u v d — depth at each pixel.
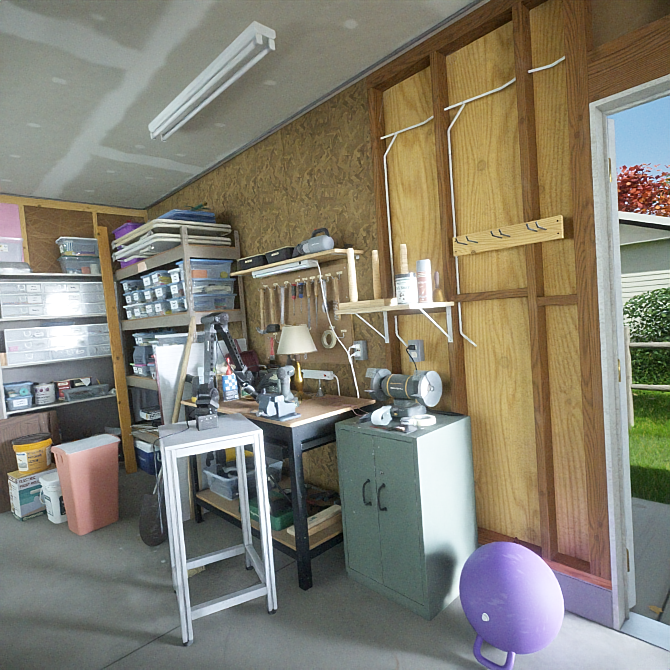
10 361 3.766
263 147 3.140
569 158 1.790
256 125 2.907
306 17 1.901
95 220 4.395
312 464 3.047
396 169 2.419
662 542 2.320
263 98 2.563
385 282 2.435
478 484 2.220
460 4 1.892
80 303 4.000
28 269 3.759
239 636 1.861
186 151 3.248
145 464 4.073
